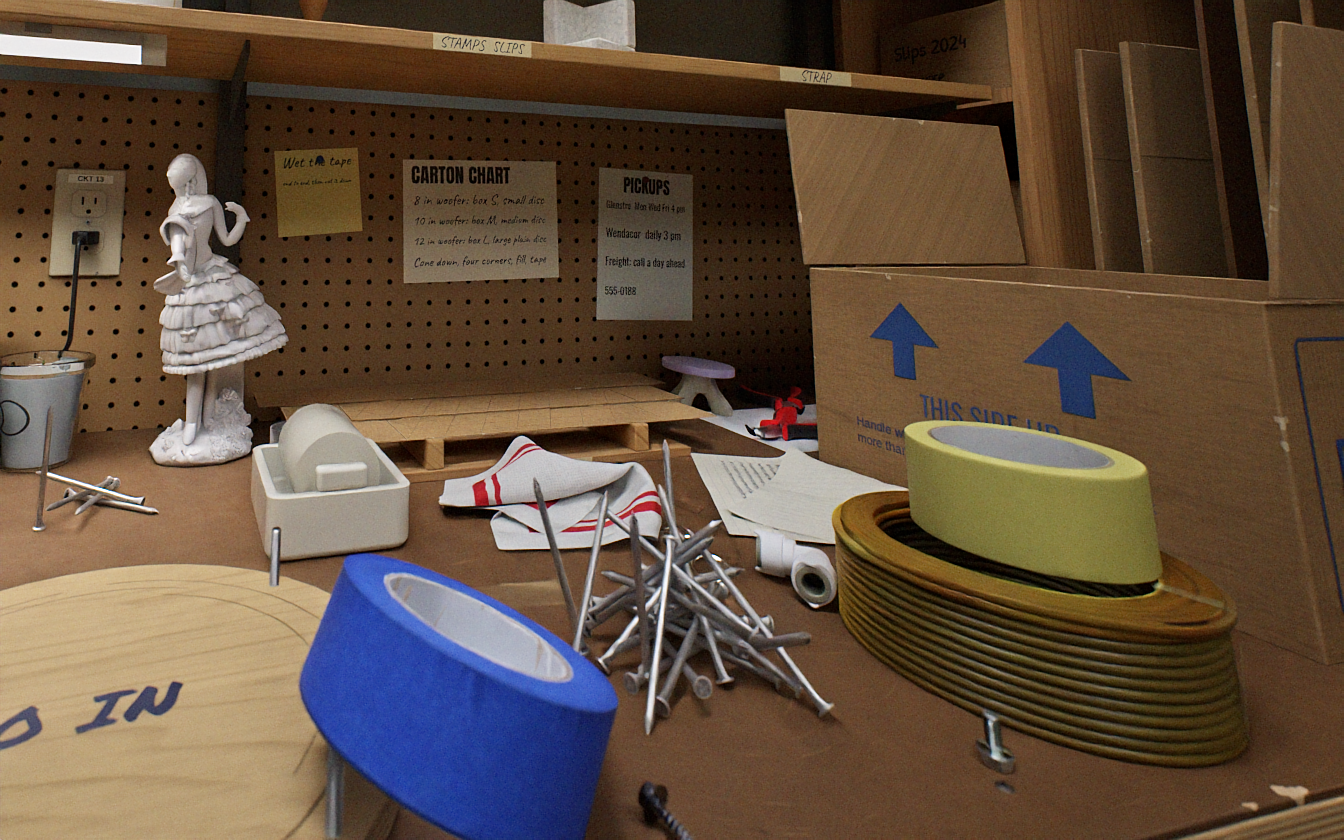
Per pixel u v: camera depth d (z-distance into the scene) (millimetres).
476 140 978
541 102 1061
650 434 793
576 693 274
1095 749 340
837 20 1195
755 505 609
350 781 291
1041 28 941
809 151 779
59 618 407
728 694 369
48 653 375
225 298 726
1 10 599
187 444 699
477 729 248
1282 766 343
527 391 875
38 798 284
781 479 676
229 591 437
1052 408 540
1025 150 919
